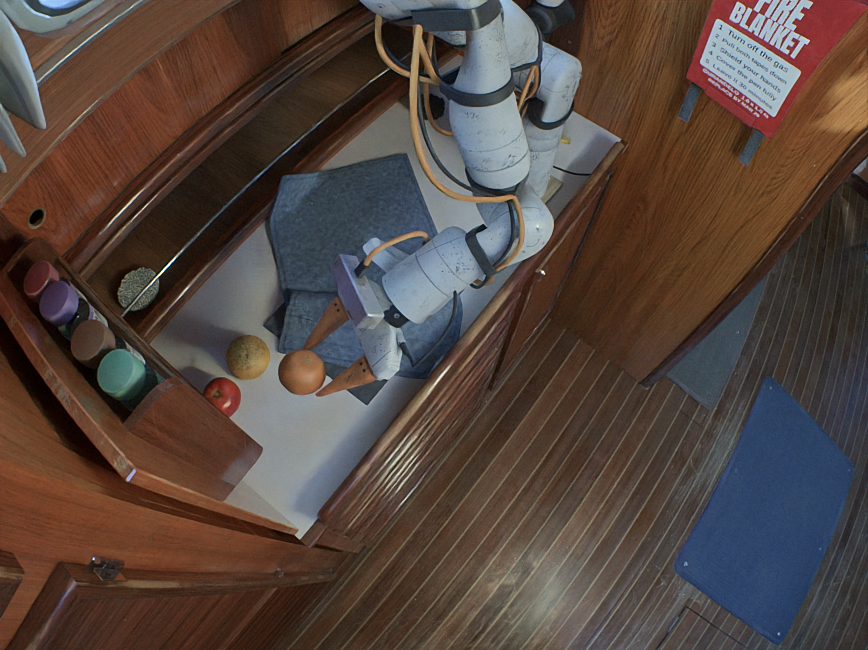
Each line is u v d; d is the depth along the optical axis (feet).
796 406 5.740
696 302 4.251
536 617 5.152
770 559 5.124
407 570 5.365
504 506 5.550
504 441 5.774
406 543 5.456
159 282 3.106
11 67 0.638
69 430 1.254
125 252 3.194
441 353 2.919
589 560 5.322
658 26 2.392
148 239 3.217
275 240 3.196
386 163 3.370
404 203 3.258
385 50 1.529
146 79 1.883
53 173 1.780
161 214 3.278
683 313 4.493
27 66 0.675
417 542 5.457
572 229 3.463
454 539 5.455
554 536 5.425
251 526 2.359
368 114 3.347
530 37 1.742
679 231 3.774
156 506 1.367
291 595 3.666
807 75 1.794
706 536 5.306
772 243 3.098
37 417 1.081
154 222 3.259
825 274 6.407
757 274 3.409
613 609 5.128
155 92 1.982
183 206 3.289
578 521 5.465
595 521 5.456
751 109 2.254
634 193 3.811
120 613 1.358
